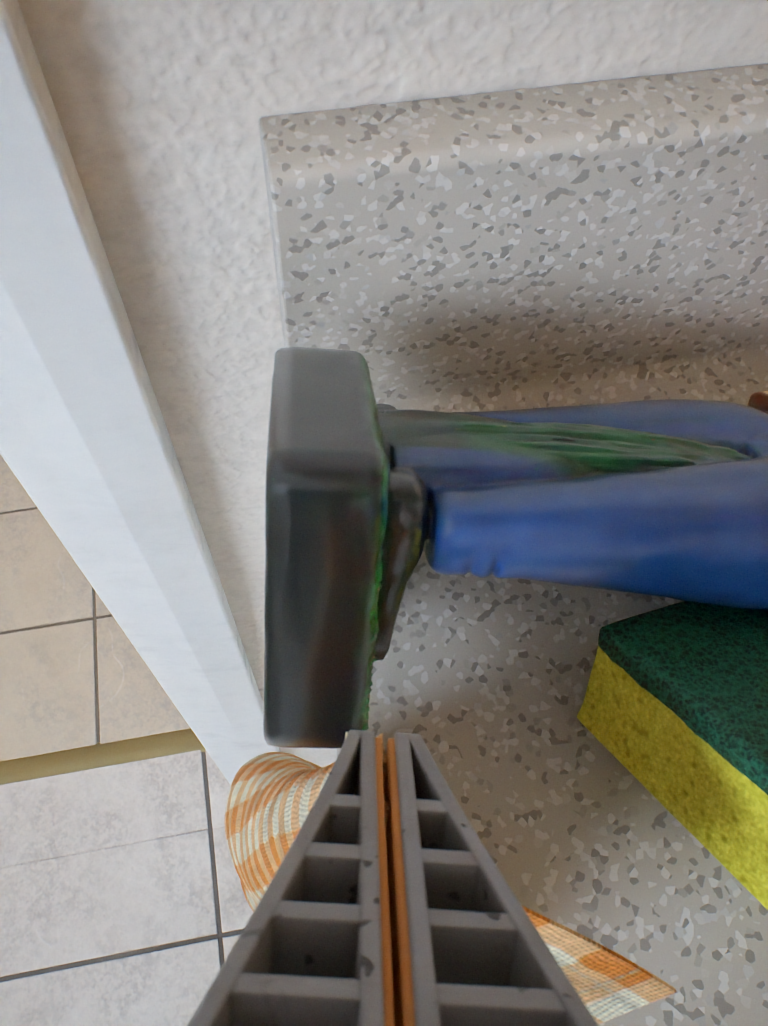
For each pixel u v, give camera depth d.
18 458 0.295
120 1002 0.982
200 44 0.187
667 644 0.195
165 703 1.154
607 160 0.206
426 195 0.206
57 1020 0.972
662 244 0.237
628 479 0.185
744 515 0.181
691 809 0.182
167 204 0.223
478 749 0.229
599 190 0.215
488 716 0.234
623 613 0.249
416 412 0.204
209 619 0.439
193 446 0.323
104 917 1.025
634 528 0.178
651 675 0.187
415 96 0.208
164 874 1.049
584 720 0.211
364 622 0.169
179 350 0.274
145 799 1.093
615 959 0.137
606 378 0.288
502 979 0.092
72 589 1.235
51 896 1.036
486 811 0.221
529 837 0.218
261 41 0.189
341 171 0.196
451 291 0.238
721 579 0.185
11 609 1.218
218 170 0.217
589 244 0.231
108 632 1.203
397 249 0.220
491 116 0.204
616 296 0.253
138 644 0.467
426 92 0.208
